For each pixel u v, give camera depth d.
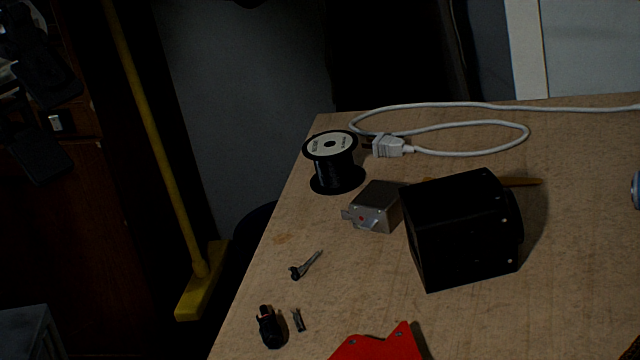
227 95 2.611
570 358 0.934
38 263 2.493
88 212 2.383
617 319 0.964
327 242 1.152
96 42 2.273
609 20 1.256
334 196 1.226
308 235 1.170
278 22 2.482
